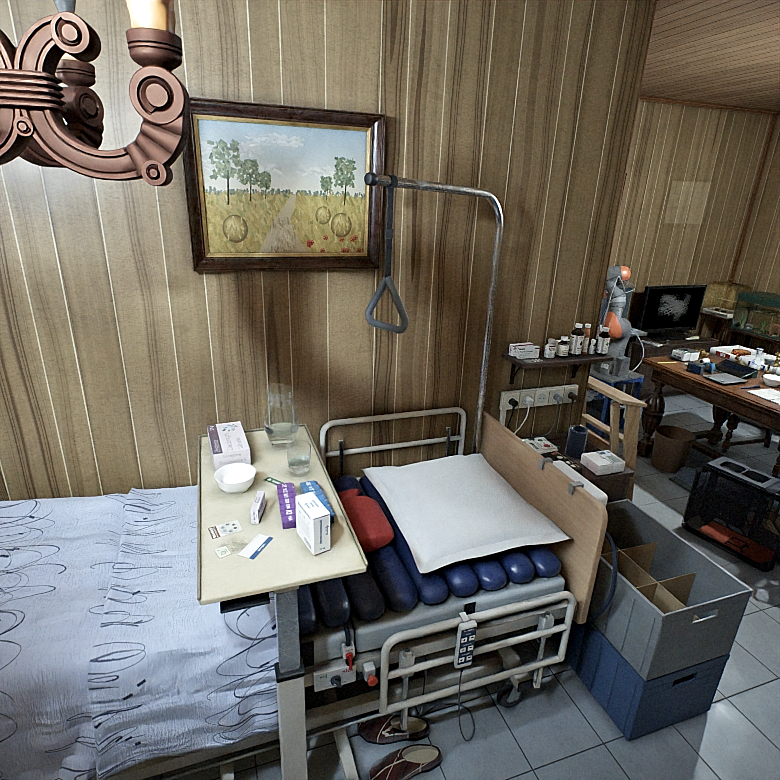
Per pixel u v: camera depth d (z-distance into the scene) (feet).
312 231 6.378
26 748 4.228
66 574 5.006
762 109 15.886
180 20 5.264
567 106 6.925
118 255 5.812
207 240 6.009
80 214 5.561
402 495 6.309
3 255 5.464
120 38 5.158
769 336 15.909
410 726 6.224
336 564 4.060
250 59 5.576
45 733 4.217
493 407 8.267
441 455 8.261
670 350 16.382
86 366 6.103
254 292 6.436
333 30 5.734
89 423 6.337
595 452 7.803
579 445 7.872
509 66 6.494
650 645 5.726
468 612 5.519
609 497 7.636
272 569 3.982
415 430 7.933
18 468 6.250
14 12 4.841
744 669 7.241
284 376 6.944
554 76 6.725
